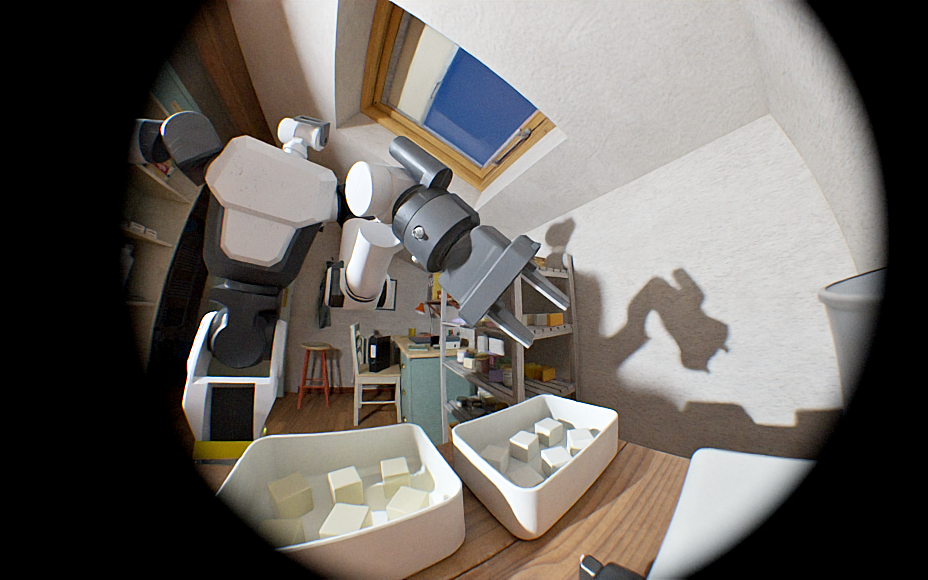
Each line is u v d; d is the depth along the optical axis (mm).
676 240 572
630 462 129
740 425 283
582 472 108
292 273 329
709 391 381
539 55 477
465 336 1705
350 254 390
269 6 351
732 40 258
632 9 308
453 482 93
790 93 214
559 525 79
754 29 205
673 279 560
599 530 69
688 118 467
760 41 212
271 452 78
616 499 92
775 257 322
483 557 58
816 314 219
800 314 250
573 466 105
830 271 207
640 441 482
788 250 296
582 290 864
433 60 780
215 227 207
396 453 139
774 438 207
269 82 660
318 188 354
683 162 570
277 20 403
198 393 131
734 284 403
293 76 631
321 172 367
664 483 93
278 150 299
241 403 189
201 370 161
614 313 716
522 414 214
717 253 457
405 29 648
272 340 283
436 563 51
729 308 402
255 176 252
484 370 948
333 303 304
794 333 252
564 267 918
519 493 83
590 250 868
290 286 1564
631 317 656
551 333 737
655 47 358
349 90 790
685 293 519
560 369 858
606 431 140
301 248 346
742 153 406
